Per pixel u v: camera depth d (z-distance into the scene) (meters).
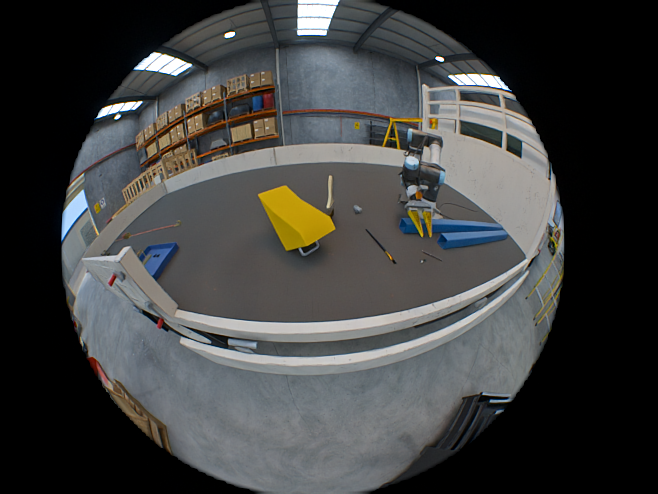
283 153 1.742
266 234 0.620
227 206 0.896
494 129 0.359
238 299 0.388
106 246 0.664
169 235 0.694
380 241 0.552
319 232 0.439
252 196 0.984
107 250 0.673
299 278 0.442
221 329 0.328
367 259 0.486
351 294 0.391
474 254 0.451
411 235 0.574
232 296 0.395
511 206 0.478
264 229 0.650
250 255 0.526
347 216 0.701
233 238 0.613
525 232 0.342
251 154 1.712
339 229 0.622
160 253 0.556
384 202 0.821
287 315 0.354
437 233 0.579
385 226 0.629
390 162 1.799
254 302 0.382
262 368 0.363
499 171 0.519
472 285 0.342
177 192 1.668
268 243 0.574
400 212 0.728
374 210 0.743
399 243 0.538
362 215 0.705
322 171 1.407
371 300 0.371
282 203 0.498
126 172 4.348
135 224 1.031
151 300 0.246
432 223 0.554
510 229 0.527
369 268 0.456
